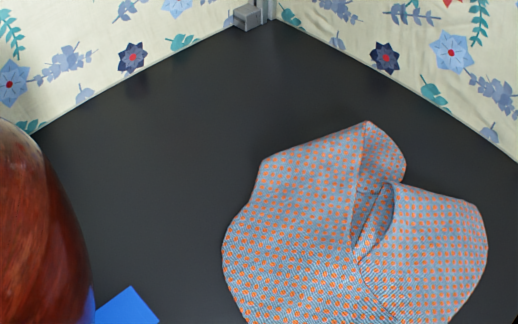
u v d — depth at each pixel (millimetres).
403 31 423
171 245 327
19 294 133
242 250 320
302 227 331
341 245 311
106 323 279
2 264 131
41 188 168
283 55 507
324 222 333
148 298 295
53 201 173
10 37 335
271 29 551
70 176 378
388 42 448
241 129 417
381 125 420
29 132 416
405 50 435
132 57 470
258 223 337
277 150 397
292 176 365
